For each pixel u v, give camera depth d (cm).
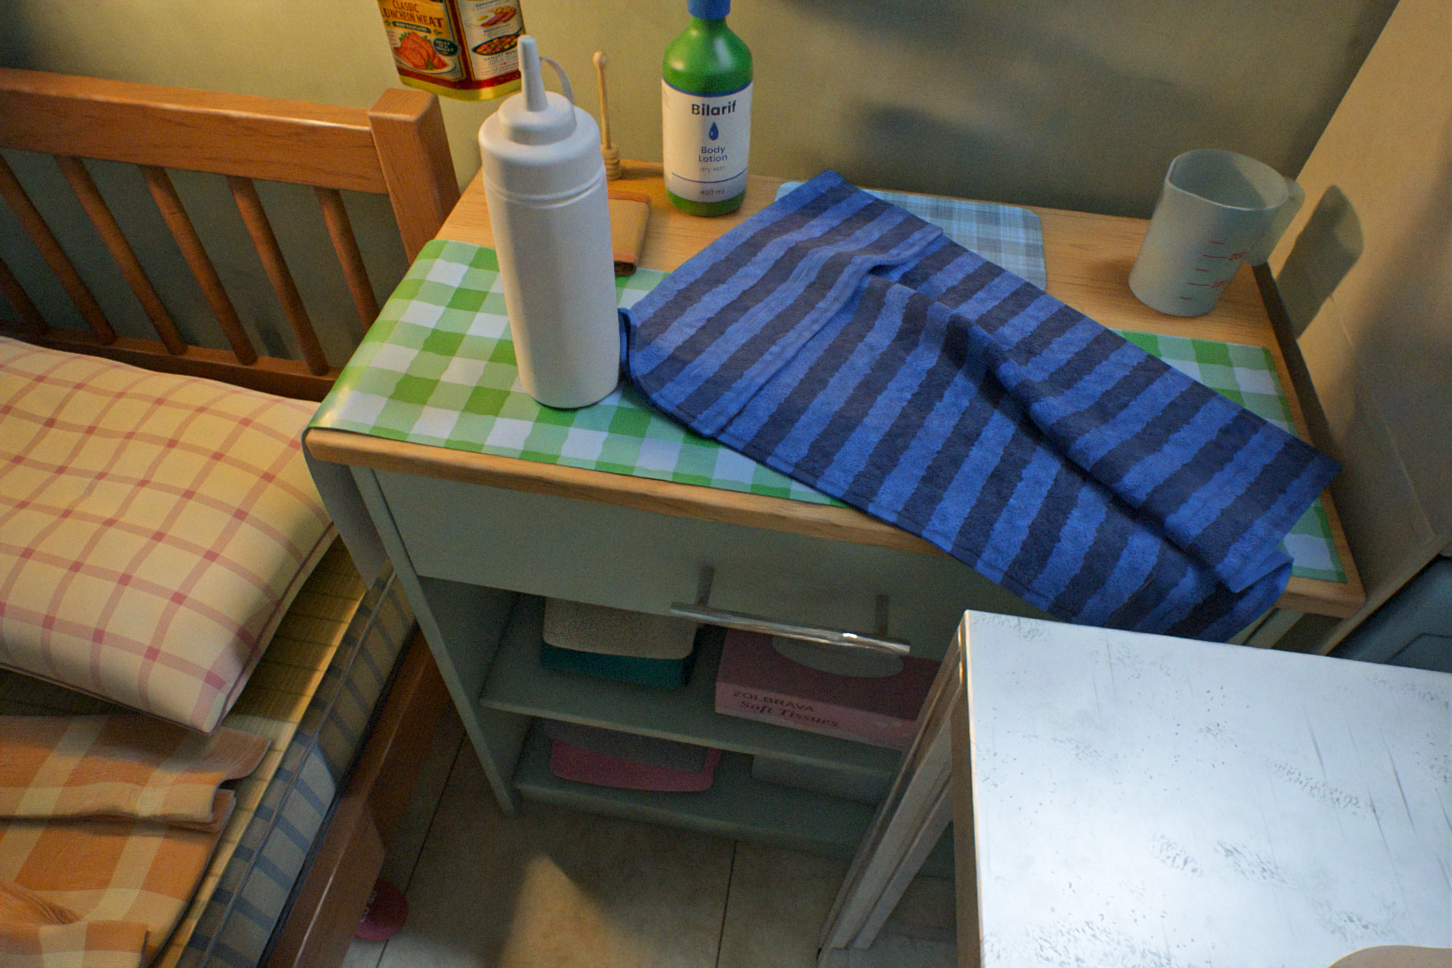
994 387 63.6
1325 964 39.7
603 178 51.4
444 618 81.6
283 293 98.2
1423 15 60.0
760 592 66.4
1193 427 61.6
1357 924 40.8
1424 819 43.9
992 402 62.7
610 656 93.8
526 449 59.4
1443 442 52.0
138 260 100.6
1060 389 63.5
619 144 84.5
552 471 58.3
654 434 60.4
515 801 115.6
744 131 72.6
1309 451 60.4
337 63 83.2
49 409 87.1
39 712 82.2
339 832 87.1
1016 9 69.7
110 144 86.0
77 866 73.1
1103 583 54.7
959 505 56.6
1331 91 70.2
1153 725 46.8
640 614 90.4
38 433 85.6
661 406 60.8
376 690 94.6
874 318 67.7
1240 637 60.3
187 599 75.7
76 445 84.6
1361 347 61.3
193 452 83.1
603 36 77.0
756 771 111.0
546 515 63.7
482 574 71.4
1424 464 53.4
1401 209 59.2
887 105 77.2
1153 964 39.5
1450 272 53.6
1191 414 62.4
